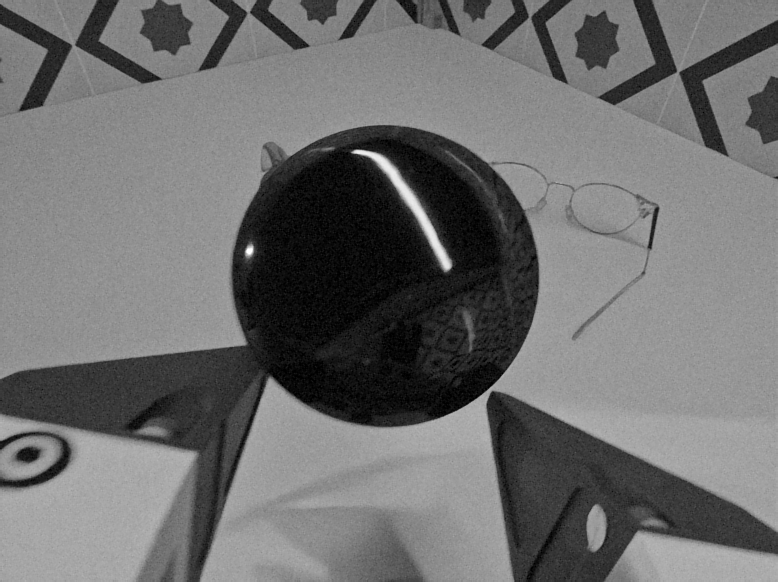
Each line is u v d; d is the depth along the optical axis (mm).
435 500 248
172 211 420
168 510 51
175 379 85
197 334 325
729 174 460
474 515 243
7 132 519
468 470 259
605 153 487
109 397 71
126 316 336
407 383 91
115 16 550
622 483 84
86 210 421
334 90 590
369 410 93
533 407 120
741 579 60
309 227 94
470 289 93
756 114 448
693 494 85
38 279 361
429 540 235
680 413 283
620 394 292
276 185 99
